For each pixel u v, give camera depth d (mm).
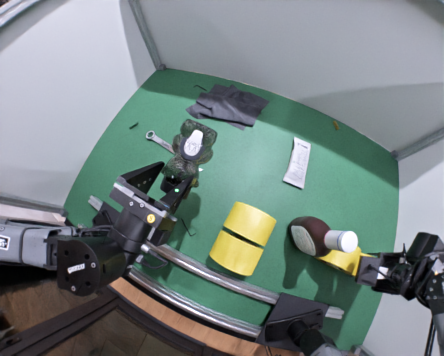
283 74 511
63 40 249
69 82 345
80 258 106
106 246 137
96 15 287
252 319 359
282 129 555
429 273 108
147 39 522
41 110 294
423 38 141
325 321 334
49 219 1062
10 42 128
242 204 368
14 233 105
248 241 430
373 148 523
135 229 189
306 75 467
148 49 579
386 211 434
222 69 610
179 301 359
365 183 476
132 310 982
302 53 398
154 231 259
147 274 411
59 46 249
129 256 182
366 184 474
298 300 342
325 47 339
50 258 130
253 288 368
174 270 416
